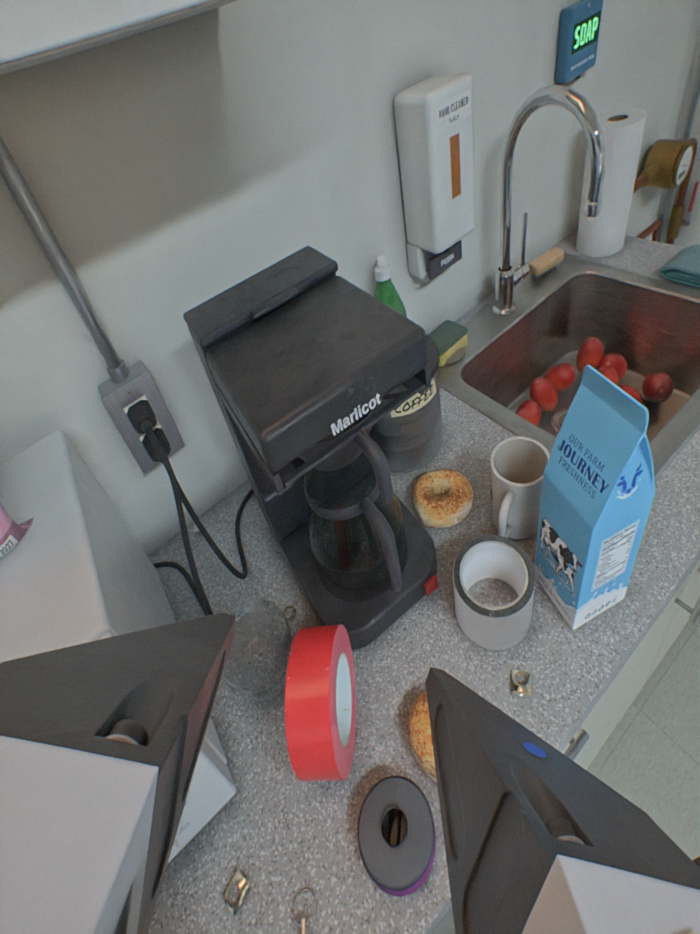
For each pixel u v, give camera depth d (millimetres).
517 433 781
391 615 592
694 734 1244
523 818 73
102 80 523
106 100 531
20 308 555
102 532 502
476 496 718
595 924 58
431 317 1005
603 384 426
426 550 625
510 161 856
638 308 1007
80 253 571
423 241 832
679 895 65
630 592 569
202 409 753
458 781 98
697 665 1346
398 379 439
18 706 63
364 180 775
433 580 606
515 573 585
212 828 505
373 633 586
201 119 595
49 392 608
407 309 951
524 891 69
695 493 637
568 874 62
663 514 627
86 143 535
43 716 63
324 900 445
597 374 429
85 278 584
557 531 516
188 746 80
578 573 500
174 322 672
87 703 68
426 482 711
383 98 740
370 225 817
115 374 621
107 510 593
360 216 797
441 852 448
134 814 52
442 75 749
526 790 85
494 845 81
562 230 1183
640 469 432
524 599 525
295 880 459
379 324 453
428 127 708
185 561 765
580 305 1108
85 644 85
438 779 108
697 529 603
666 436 708
